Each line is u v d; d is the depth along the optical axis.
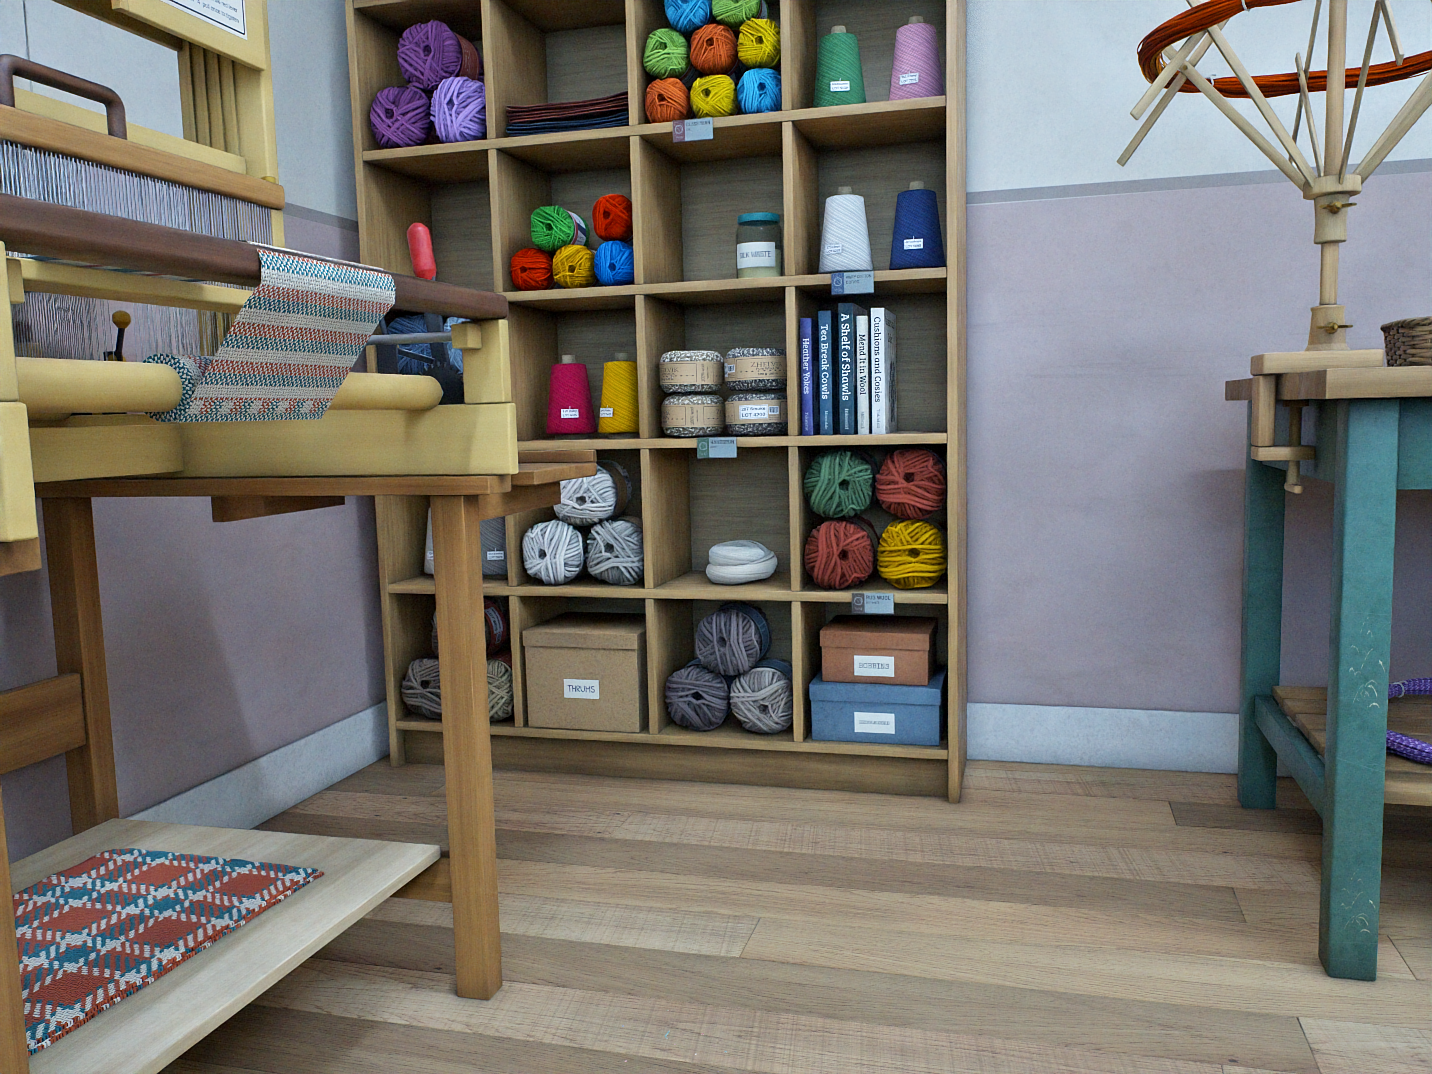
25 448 0.703
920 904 1.685
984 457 2.295
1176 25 1.481
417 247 1.389
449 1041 1.347
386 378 1.259
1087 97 2.168
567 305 2.338
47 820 1.652
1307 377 1.427
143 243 0.799
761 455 2.398
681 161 2.354
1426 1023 1.332
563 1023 1.380
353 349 1.111
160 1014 1.042
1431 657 2.124
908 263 2.088
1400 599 2.126
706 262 2.382
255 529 2.088
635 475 2.477
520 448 2.256
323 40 2.278
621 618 2.415
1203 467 2.190
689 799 2.168
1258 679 2.013
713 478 2.432
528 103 2.338
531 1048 1.327
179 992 1.081
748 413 2.129
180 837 1.488
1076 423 2.241
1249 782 2.037
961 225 2.103
